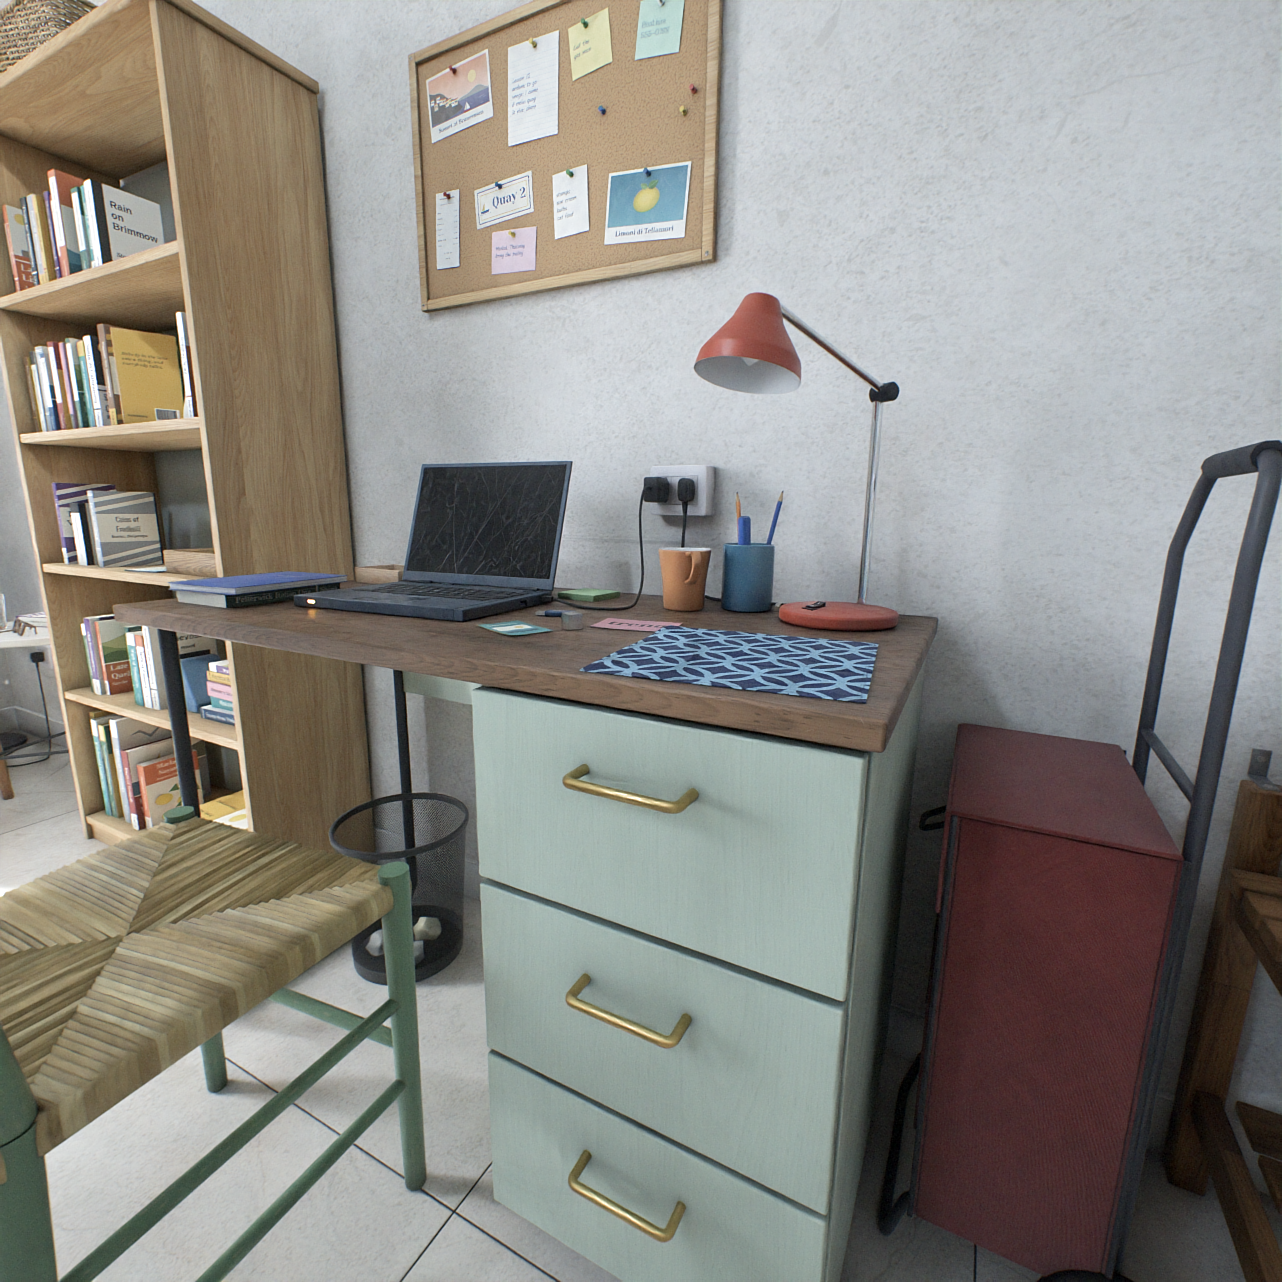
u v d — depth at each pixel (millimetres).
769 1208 589
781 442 1012
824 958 521
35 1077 505
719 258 1009
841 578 1005
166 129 1103
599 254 1091
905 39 849
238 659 1291
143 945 669
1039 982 639
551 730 613
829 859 504
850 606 864
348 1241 804
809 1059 543
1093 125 777
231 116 1179
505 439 1258
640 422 1119
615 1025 587
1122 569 837
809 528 1015
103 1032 547
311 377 1367
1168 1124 913
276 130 1252
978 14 809
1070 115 785
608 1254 701
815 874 512
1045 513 866
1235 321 748
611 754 585
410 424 1366
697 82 971
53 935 679
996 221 837
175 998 588
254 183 1226
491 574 1088
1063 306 820
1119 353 802
